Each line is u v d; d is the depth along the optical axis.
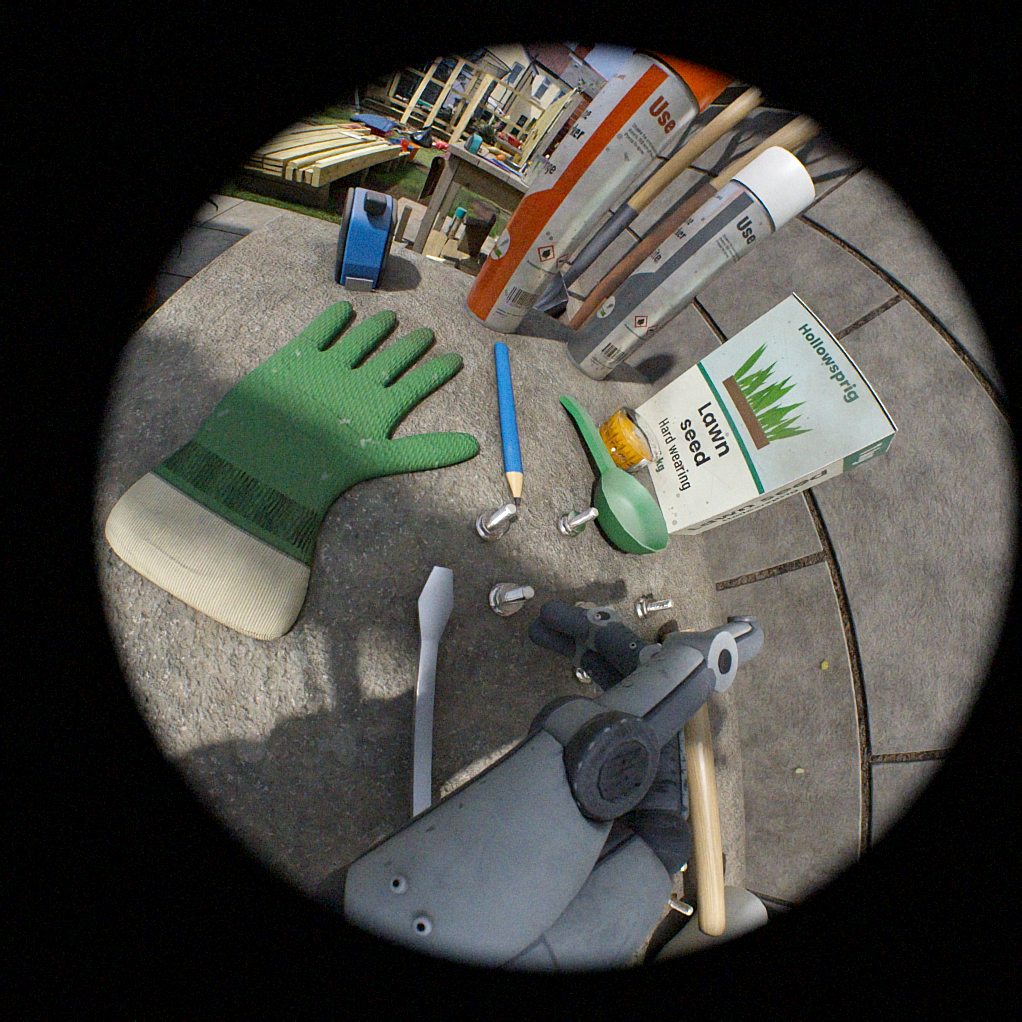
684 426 0.282
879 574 0.178
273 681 0.076
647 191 0.365
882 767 0.122
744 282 0.315
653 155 0.117
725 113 0.210
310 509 0.105
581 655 0.123
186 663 0.055
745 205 0.140
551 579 0.182
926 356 0.140
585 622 0.114
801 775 0.181
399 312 0.186
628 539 0.194
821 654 0.209
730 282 0.334
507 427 0.199
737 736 0.245
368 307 0.169
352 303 0.161
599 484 0.214
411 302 0.198
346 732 0.085
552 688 0.152
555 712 0.052
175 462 0.067
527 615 0.162
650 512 0.238
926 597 0.138
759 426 0.217
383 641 0.112
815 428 0.177
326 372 0.128
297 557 0.095
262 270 0.118
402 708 0.104
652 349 0.462
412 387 0.161
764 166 0.114
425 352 0.188
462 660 0.130
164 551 0.057
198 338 0.085
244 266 0.109
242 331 0.104
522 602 0.151
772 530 0.279
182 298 0.077
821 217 0.204
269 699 0.072
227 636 0.070
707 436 0.260
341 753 0.080
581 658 0.121
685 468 0.279
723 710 0.245
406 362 0.167
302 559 0.097
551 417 0.246
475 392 0.204
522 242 0.176
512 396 0.216
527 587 0.135
